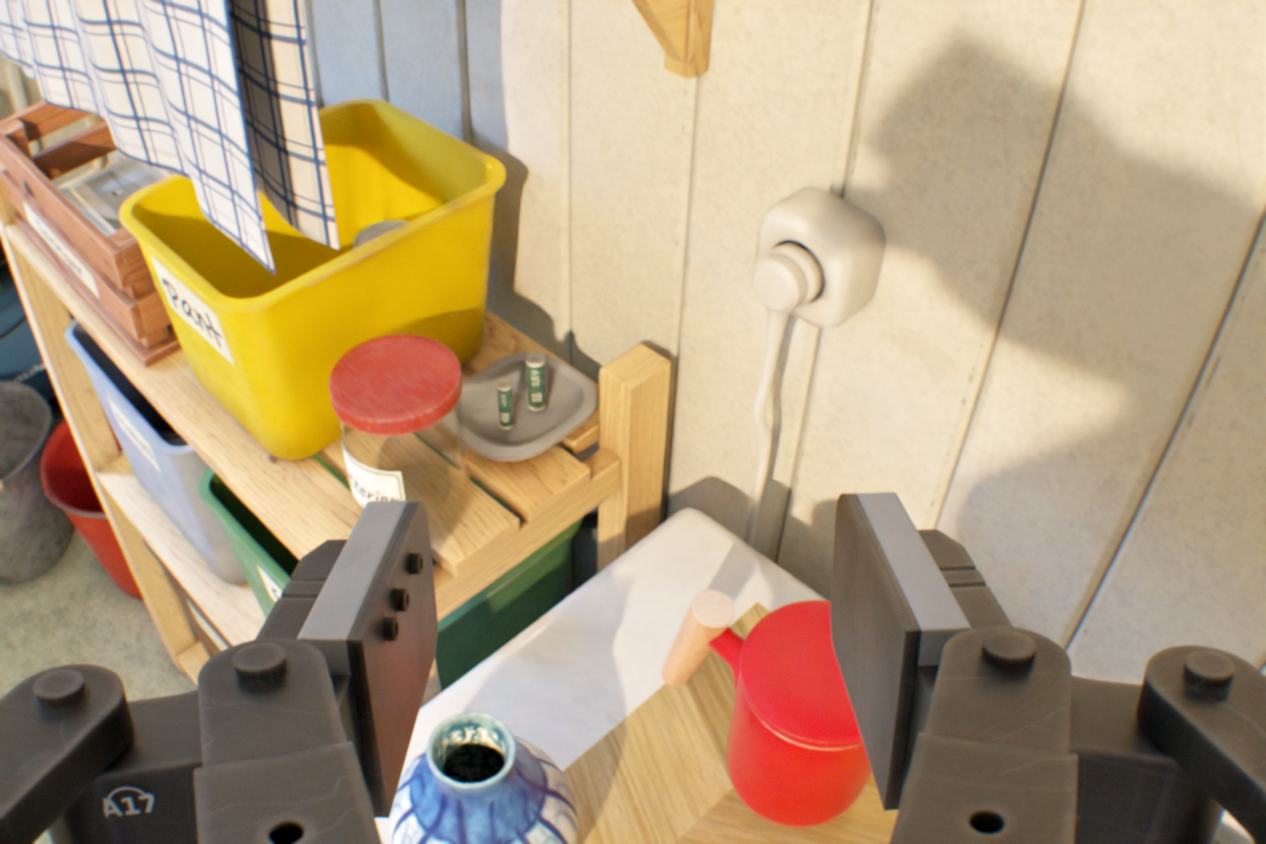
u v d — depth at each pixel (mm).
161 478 1154
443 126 927
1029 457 648
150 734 94
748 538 815
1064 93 518
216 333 751
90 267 899
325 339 763
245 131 507
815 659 548
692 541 764
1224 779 78
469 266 837
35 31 675
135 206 785
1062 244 560
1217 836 663
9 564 1709
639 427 841
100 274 891
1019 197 565
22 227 1055
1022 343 612
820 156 653
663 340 855
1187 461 562
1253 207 465
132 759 90
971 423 675
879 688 114
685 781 627
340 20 962
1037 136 538
